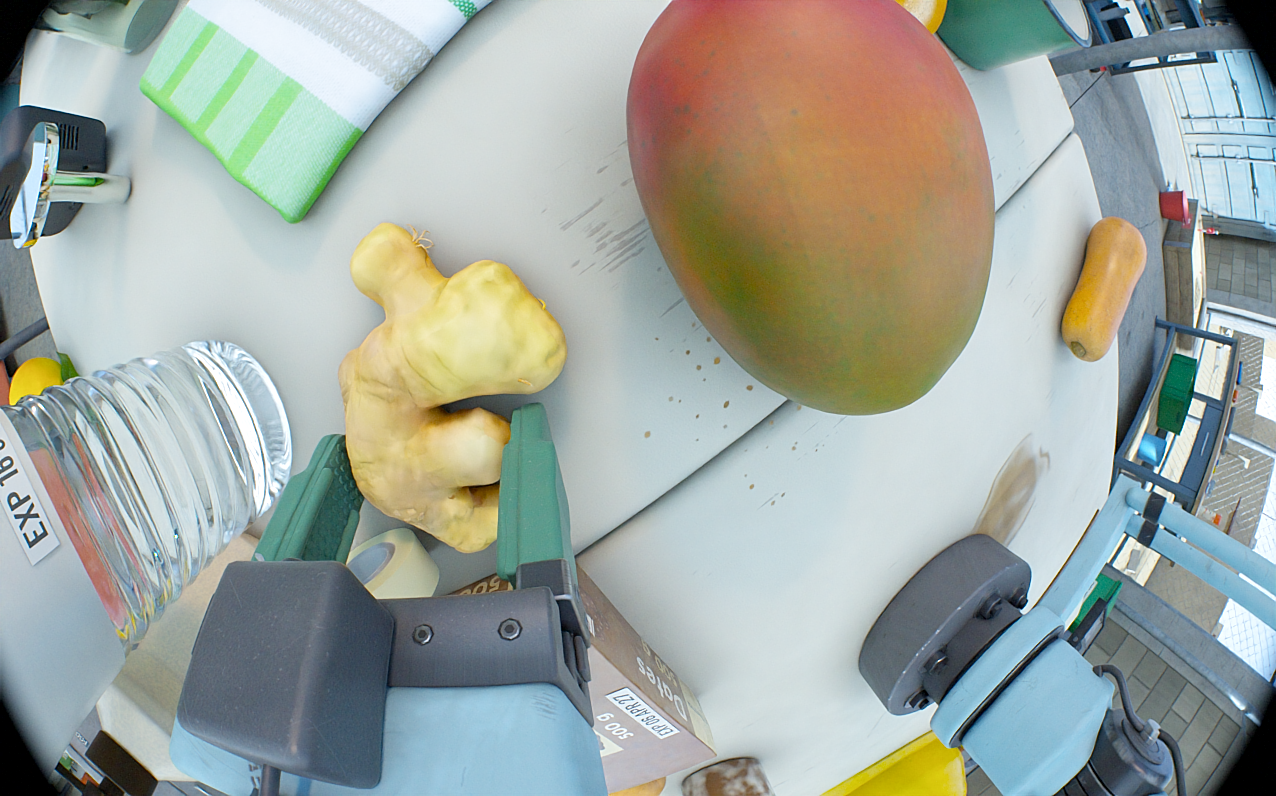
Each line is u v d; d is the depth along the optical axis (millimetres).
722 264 88
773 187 72
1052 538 289
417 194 134
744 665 227
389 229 120
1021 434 226
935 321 80
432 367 118
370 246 115
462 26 117
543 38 124
